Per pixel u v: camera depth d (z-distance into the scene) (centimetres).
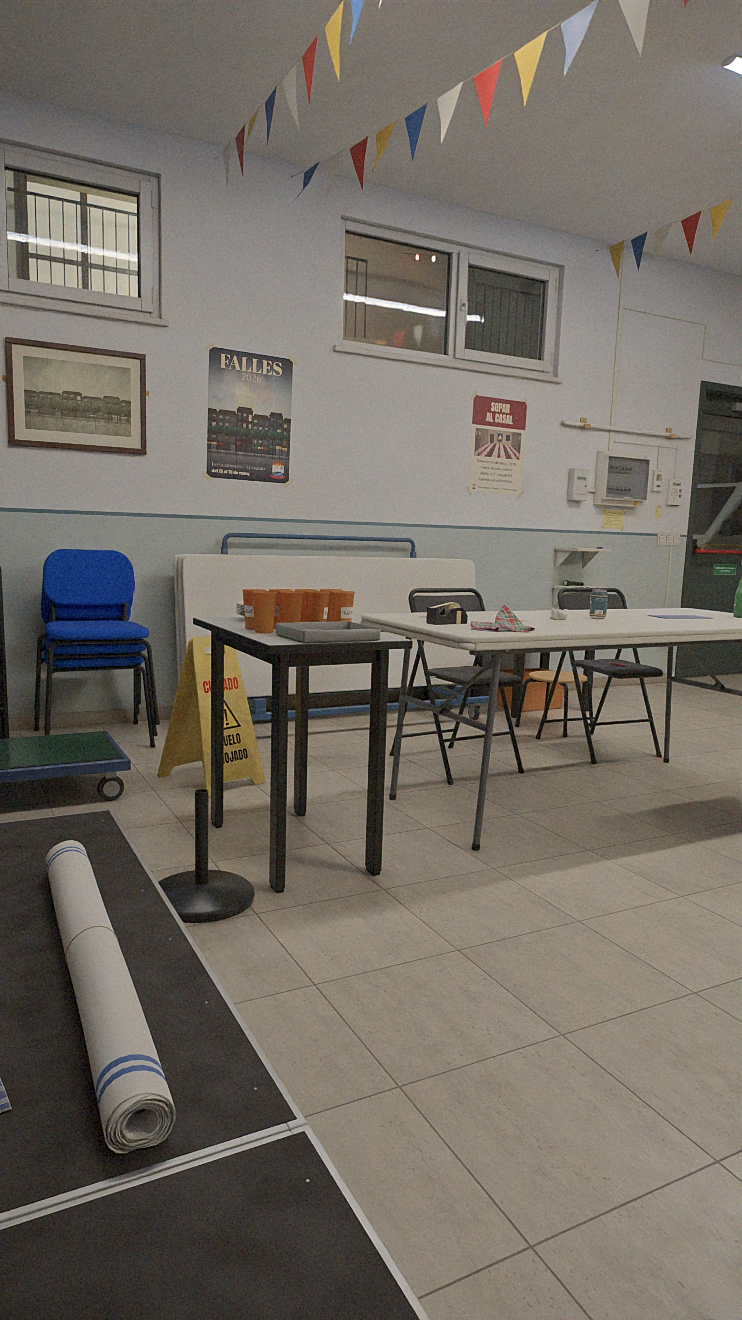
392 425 496.0
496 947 214.1
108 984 137.5
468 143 416.6
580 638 277.6
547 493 556.3
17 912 181.8
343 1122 148.6
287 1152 113.9
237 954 206.4
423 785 351.8
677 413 598.9
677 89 361.2
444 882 253.5
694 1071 166.1
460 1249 122.8
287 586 449.0
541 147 418.4
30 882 197.3
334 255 463.7
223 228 433.9
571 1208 131.0
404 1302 92.1
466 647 257.9
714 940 221.6
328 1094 155.9
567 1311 113.5
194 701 347.8
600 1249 123.6
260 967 200.6
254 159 435.9
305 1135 117.2
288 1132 117.8
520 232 516.3
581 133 402.8
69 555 402.0
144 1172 109.7
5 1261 95.7
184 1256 97.1
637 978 201.0
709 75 349.7
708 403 625.8
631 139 407.2
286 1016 180.6
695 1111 154.4
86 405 415.4
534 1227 127.2
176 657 456.9
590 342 553.8
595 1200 132.8
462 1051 170.3
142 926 177.2
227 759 336.0
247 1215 103.2
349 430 483.8
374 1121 149.1
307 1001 186.7
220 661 284.6
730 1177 138.5
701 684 376.0
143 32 331.9
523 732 454.5
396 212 476.7
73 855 191.4
